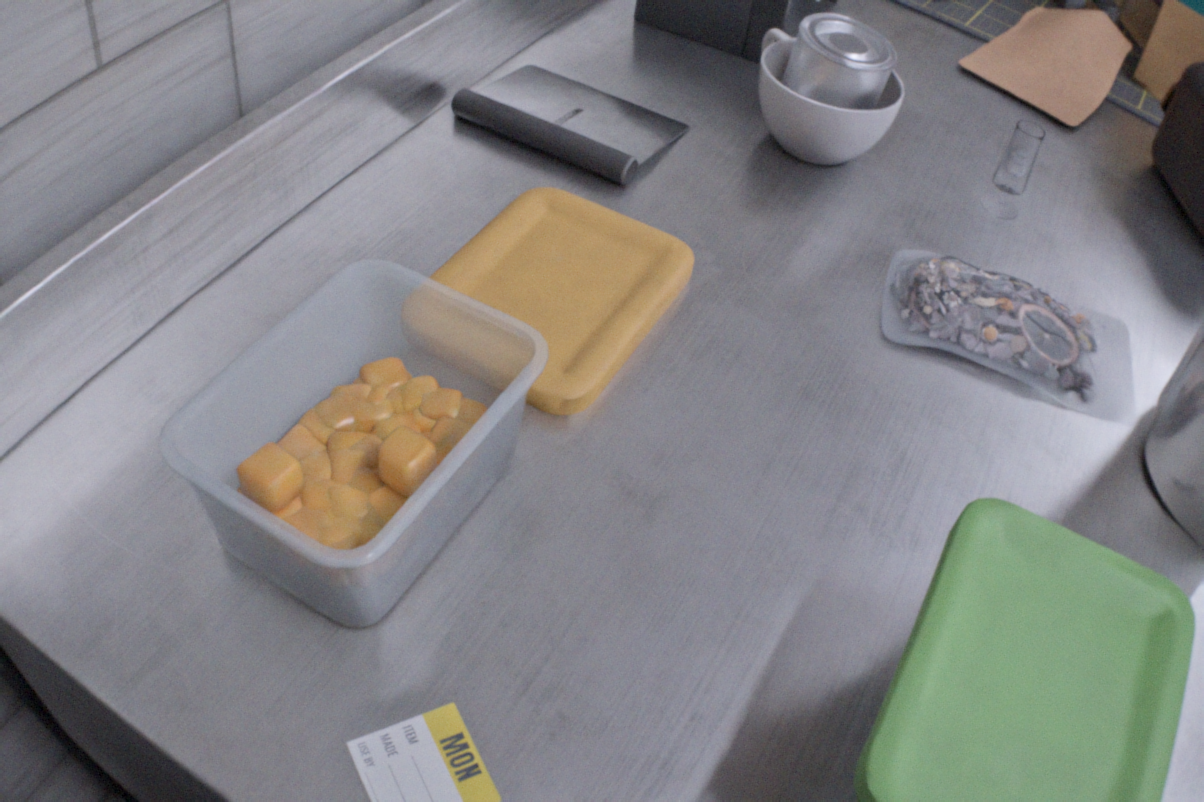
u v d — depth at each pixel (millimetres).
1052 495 537
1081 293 670
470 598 465
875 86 687
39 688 555
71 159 512
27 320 471
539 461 525
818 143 707
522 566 479
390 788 396
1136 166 810
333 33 672
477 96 726
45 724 510
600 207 655
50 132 490
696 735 426
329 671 431
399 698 426
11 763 659
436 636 449
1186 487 518
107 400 525
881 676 452
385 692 427
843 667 454
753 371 584
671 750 420
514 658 445
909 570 495
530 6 800
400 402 501
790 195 711
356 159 681
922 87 853
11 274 506
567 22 867
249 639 438
